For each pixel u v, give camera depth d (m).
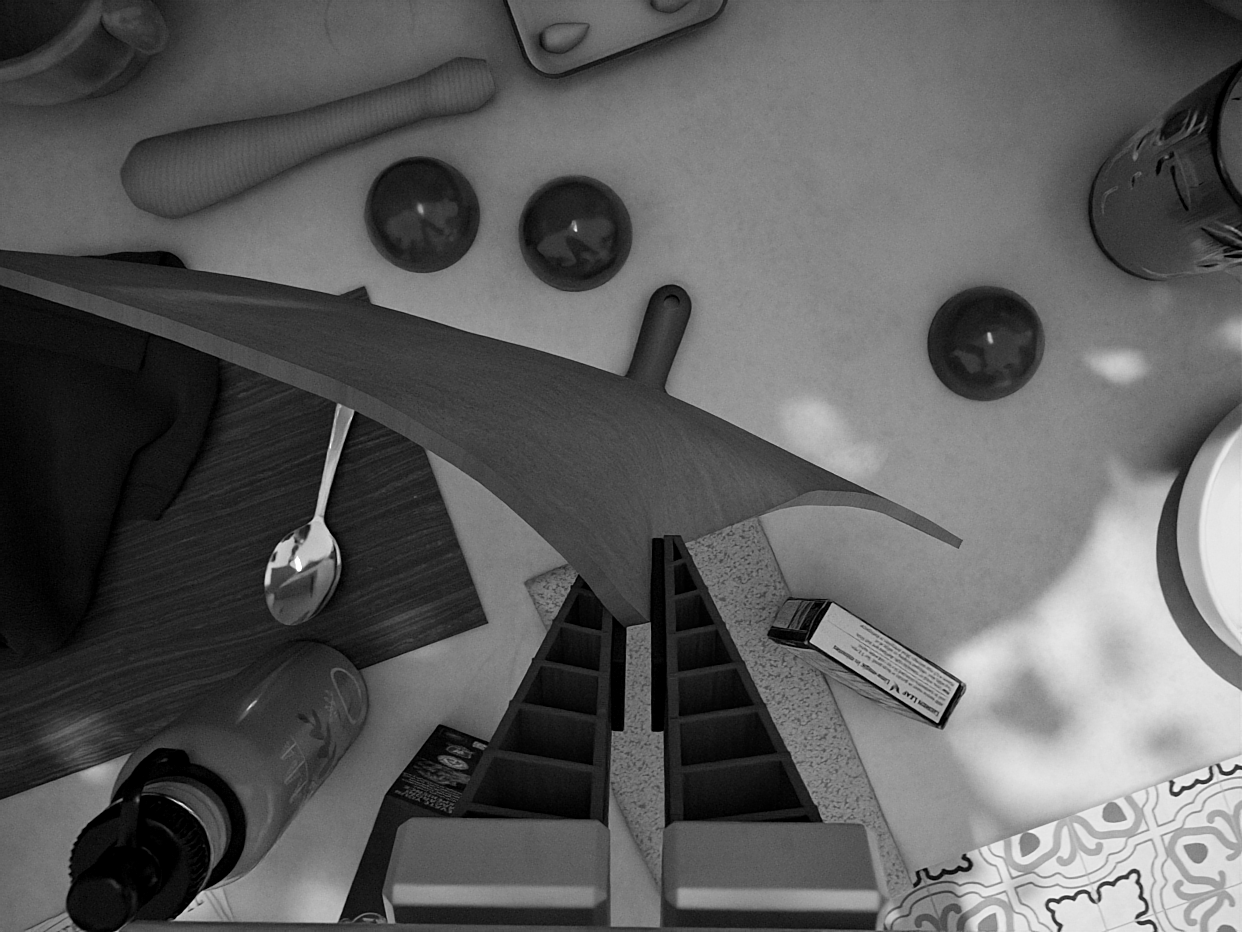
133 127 0.608
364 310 0.287
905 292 0.608
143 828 0.391
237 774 0.440
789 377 0.610
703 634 0.162
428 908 0.117
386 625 0.612
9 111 0.608
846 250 0.608
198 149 0.569
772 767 0.139
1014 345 0.579
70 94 0.547
